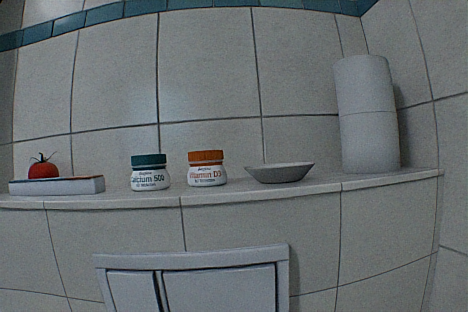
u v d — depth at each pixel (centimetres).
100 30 47.9
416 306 33.5
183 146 49.9
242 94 50.6
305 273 31.4
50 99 47.2
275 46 51.0
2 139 45.9
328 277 31.7
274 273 29.3
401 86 43.2
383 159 37.0
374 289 32.4
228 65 50.3
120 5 48.2
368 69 37.0
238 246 30.7
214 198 30.0
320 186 31.0
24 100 46.4
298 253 31.3
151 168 37.3
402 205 32.6
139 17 48.6
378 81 36.8
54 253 28.7
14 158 46.3
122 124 48.8
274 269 29.3
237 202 30.6
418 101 38.6
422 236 33.1
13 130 46.2
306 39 51.6
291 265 31.3
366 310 32.4
